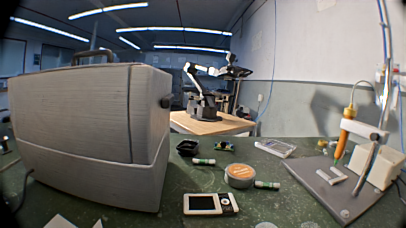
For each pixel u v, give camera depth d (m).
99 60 7.143
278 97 1.520
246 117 1.812
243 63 2.739
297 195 0.234
